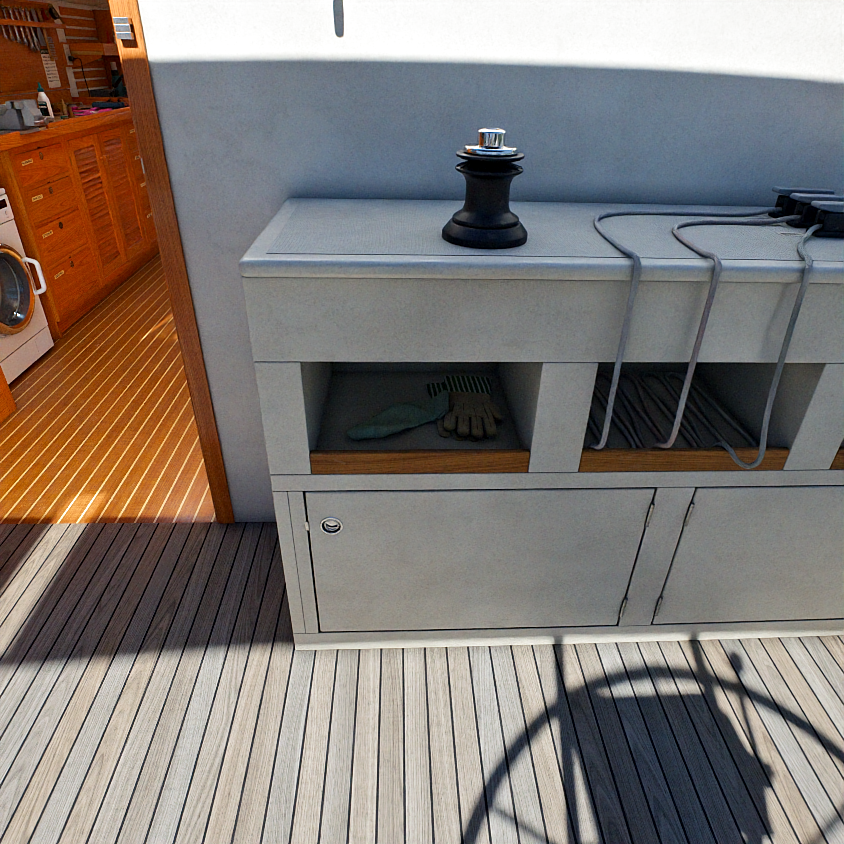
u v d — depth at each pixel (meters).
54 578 1.580
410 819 1.103
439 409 1.311
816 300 1.002
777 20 1.177
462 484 1.173
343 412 1.343
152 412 2.312
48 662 1.363
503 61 1.195
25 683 1.316
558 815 1.114
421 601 1.342
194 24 1.137
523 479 1.173
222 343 1.487
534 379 1.107
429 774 1.174
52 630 1.439
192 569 1.622
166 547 1.691
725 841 1.080
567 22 1.164
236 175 1.284
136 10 1.114
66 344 2.819
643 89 1.232
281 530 1.213
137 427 2.219
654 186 1.336
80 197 3.005
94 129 3.139
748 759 1.211
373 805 1.122
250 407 1.586
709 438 1.288
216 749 1.204
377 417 1.311
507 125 1.257
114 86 4.028
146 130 1.222
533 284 0.965
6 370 2.428
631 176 1.323
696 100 1.247
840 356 1.061
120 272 3.446
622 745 1.232
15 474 1.958
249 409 1.589
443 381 1.482
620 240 1.057
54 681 1.322
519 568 1.302
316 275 0.927
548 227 1.124
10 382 2.454
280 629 1.462
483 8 1.146
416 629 1.392
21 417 2.258
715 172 1.326
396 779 1.164
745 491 1.217
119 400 2.384
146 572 1.608
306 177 1.293
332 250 0.959
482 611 1.369
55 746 1.198
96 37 4.111
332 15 1.141
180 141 1.243
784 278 0.964
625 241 1.052
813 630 1.466
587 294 0.978
